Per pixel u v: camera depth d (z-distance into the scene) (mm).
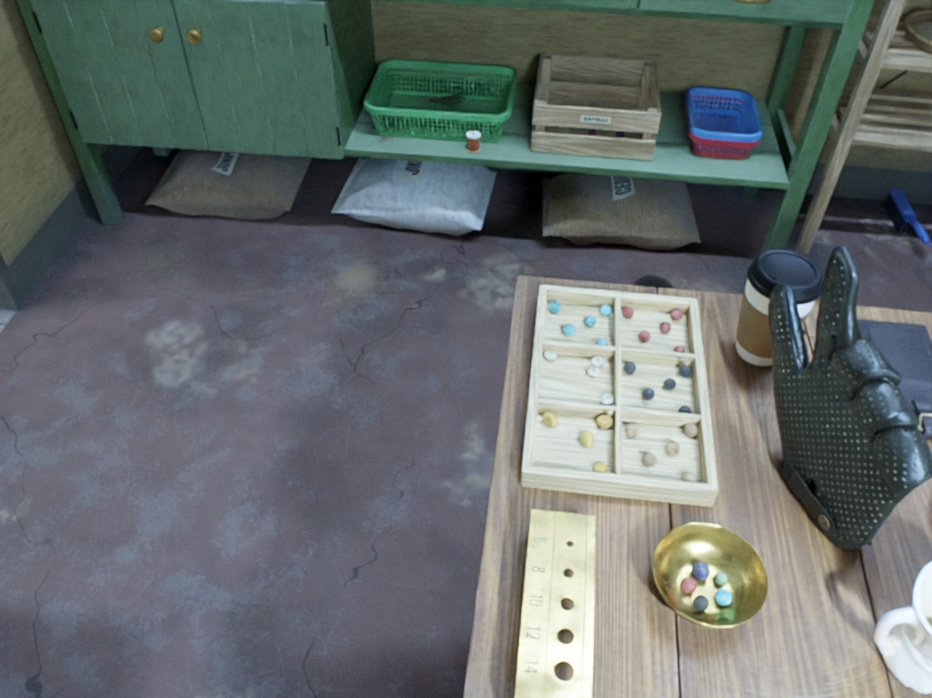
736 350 769
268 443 1684
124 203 2301
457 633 1389
